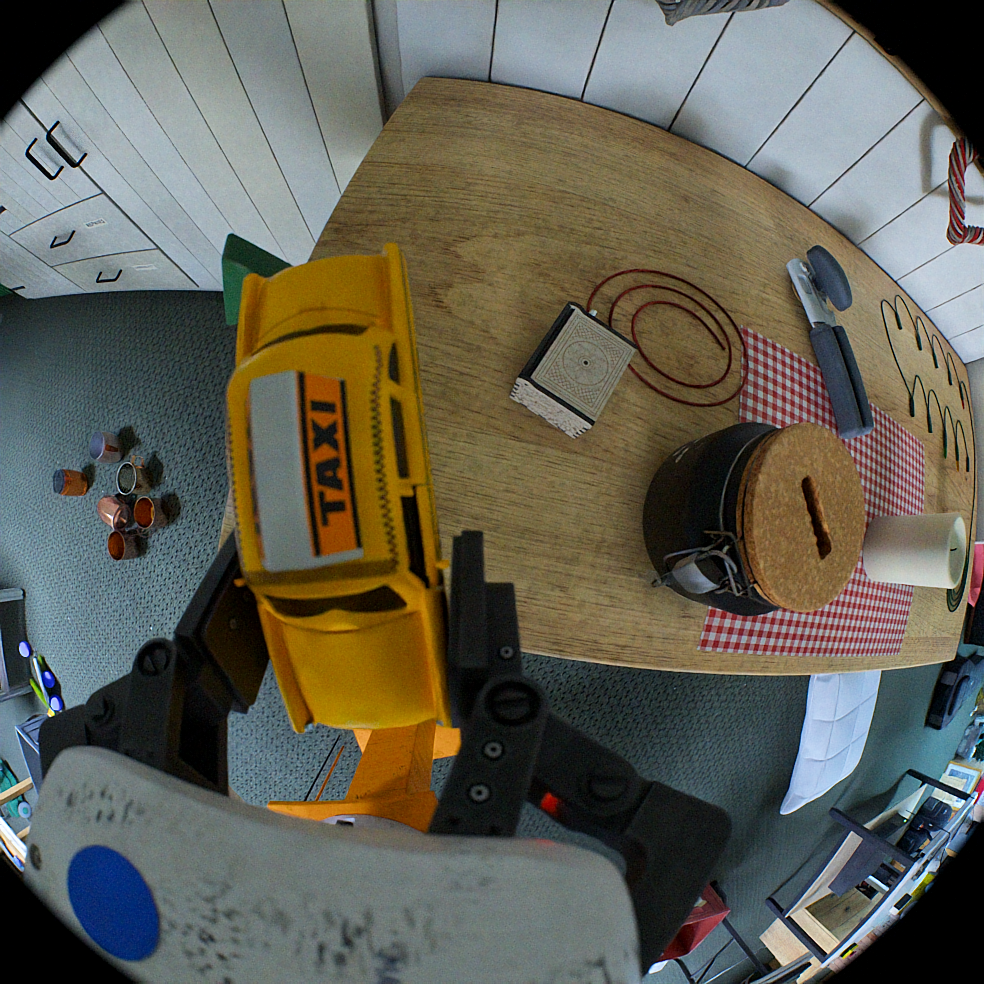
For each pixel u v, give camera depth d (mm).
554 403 245
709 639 277
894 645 288
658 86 261
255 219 637
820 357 291
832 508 160
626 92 287
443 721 90
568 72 280
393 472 78
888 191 208
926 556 201
